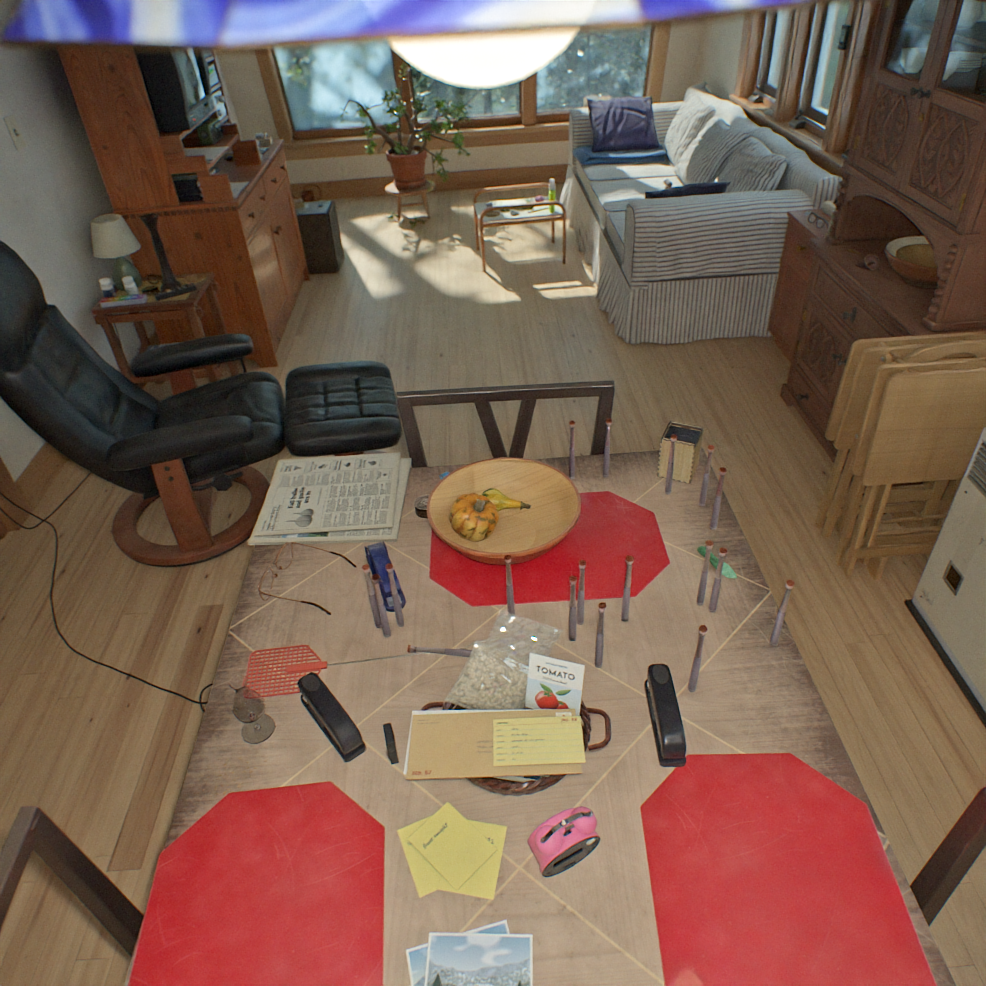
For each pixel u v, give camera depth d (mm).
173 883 999
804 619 2272
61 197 3053
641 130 4862
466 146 5772
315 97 5526
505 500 1524
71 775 1985
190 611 2443
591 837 942
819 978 869
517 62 405
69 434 2241
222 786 1112
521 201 4597
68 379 2336
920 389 1989
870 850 982
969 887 1636
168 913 968
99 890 1017
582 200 4791
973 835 905
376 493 1636
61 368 2326
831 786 1056
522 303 4192
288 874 1001
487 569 1445
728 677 1217
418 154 5159
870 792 1825
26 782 1974
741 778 1074
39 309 2318
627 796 1065
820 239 2842
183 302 3132
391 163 5232
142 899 1718
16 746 2065
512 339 3850
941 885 954
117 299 3134
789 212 3280
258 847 1033
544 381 3493
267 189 3796
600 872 983
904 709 2003
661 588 1383
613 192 4414
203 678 2221
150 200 3235
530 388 1719
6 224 2673
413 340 3904
